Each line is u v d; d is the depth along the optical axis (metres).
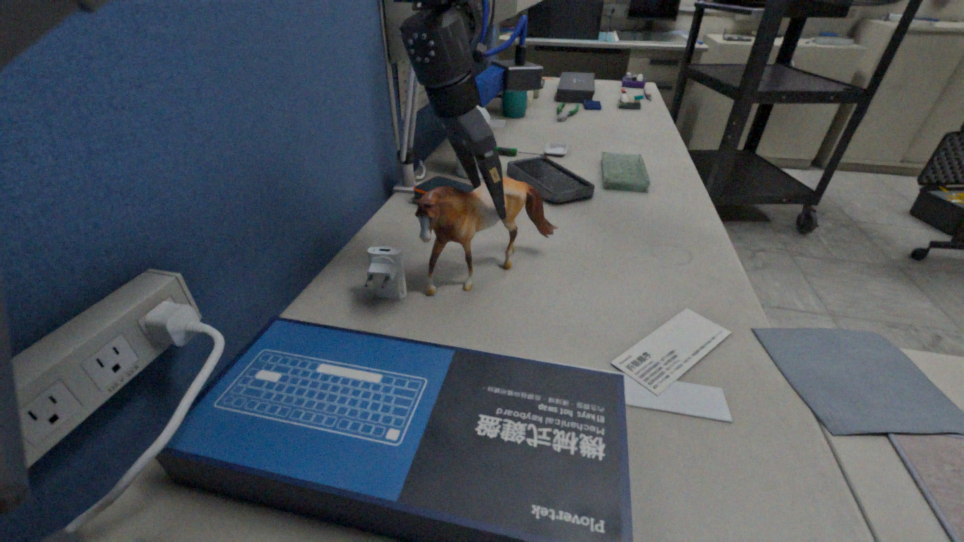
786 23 2.826
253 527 0.316
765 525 0.321
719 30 2.924
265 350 0.399
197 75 0.391
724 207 2.425
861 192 2.612
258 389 0.362
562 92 1.340
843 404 0.409
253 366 0.383
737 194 2.088
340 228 0.676
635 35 2.748
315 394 0.358
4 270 0.274
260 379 0.371
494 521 0.277
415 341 0.410
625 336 0.486
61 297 0.308
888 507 0.333
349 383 0.368
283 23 0.490
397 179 0.869
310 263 0.608
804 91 1.808
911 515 0.328
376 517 0.297
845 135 1.920
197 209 0.411
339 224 0.671
